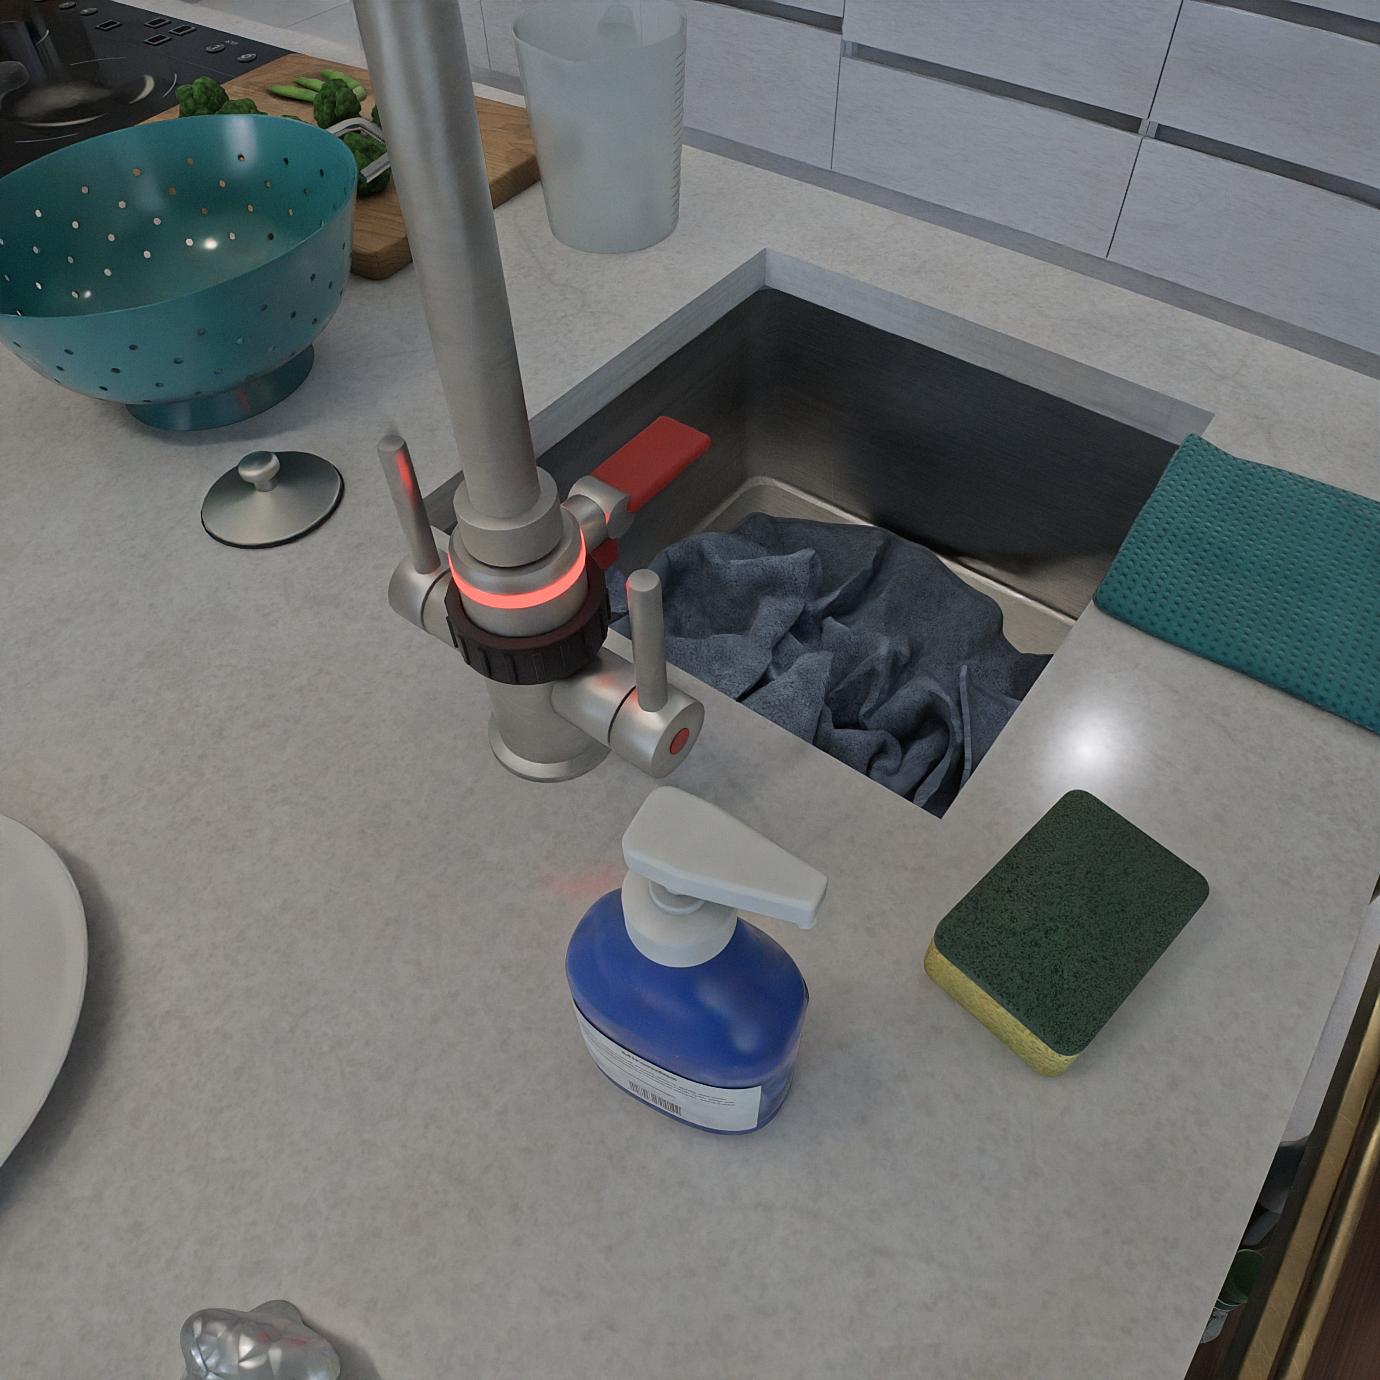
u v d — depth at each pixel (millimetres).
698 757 455
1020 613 787
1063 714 466
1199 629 484
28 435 612
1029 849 387
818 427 818
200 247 667
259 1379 288
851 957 395
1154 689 474
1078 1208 337
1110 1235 331
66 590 527
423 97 240
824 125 2437
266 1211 340
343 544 544
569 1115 360
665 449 423
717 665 707
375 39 231
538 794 444
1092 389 644
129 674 490
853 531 835
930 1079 365
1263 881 411
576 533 372
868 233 741
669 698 389
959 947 363
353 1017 383
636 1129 356
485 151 790
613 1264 329
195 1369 293
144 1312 320
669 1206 340
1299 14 1747
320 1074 370
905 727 676
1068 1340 312
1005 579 798
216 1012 384
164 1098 364
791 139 2518
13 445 606
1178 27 1844
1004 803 437
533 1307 322
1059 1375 306
